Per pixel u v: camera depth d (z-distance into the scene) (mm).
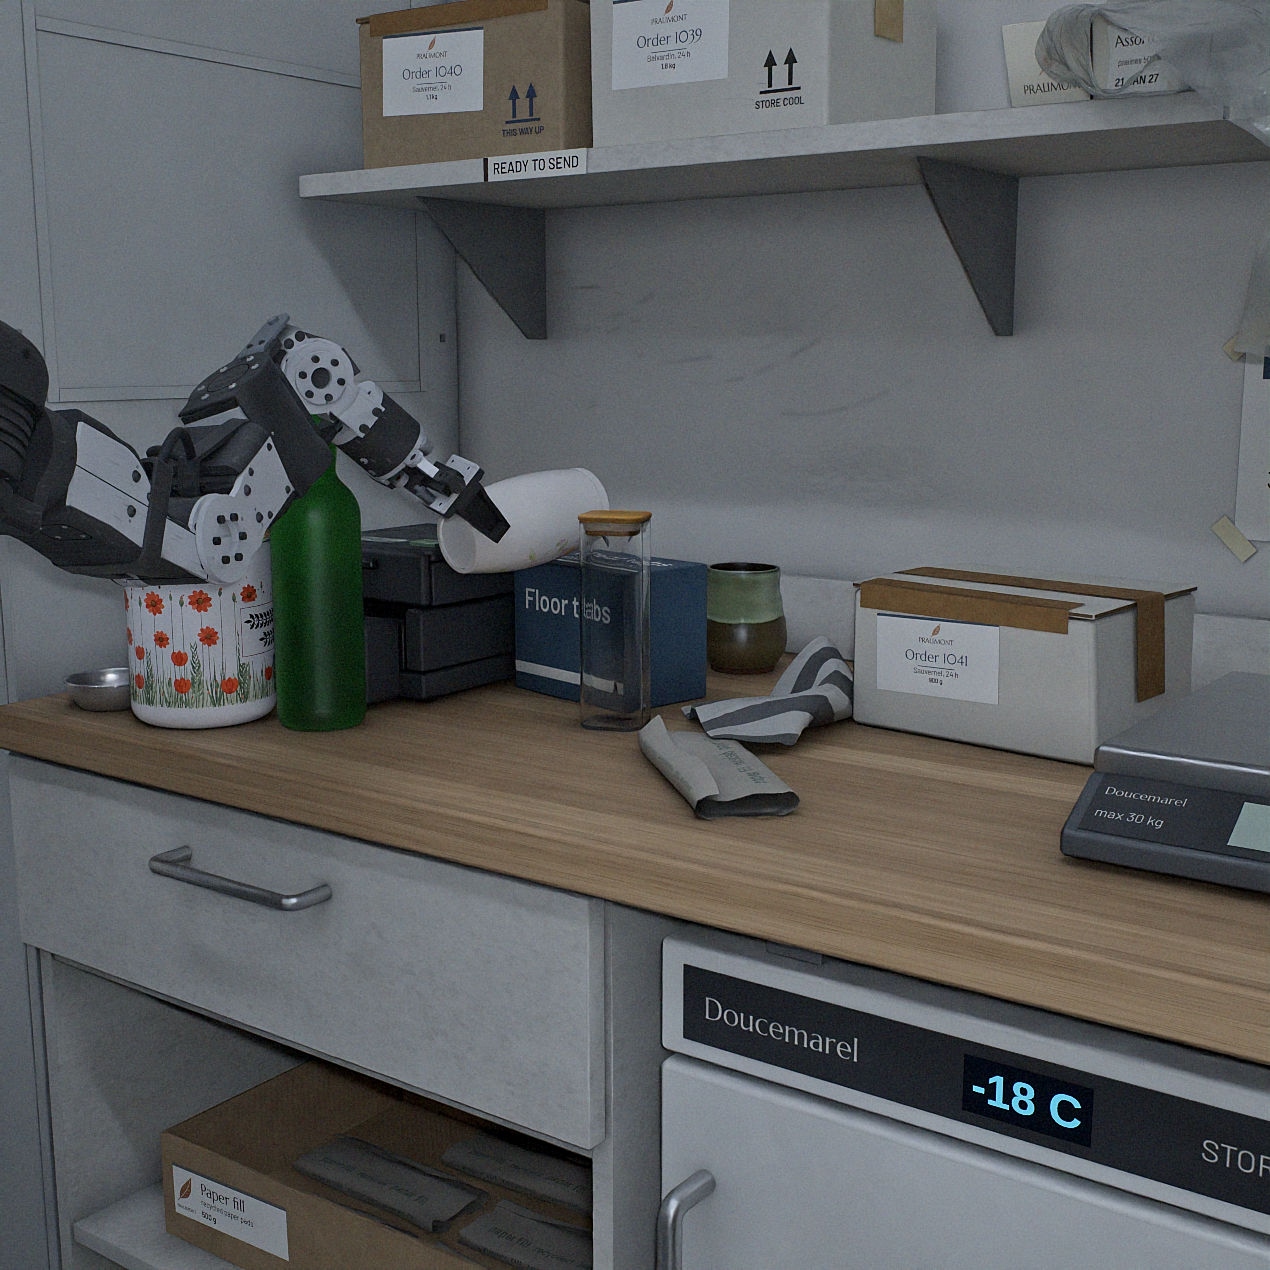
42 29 1379
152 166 1485
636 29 1384
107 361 1468
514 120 1478
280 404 1113
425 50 1522
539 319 1757
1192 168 1340
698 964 1000
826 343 1568
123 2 1442
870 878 927
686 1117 1019
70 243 1424
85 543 931
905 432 1531
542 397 1789
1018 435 1464
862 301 1538
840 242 1543
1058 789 1116
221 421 1089
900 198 1499
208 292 1552
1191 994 782
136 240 1479
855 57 1306
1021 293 1443
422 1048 1134
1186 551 1389
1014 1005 907
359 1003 1167
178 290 1523
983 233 1378
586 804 1080
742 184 1481
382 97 1560
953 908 877
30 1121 1519
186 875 1203
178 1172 1449
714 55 1338
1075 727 1174
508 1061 1085
